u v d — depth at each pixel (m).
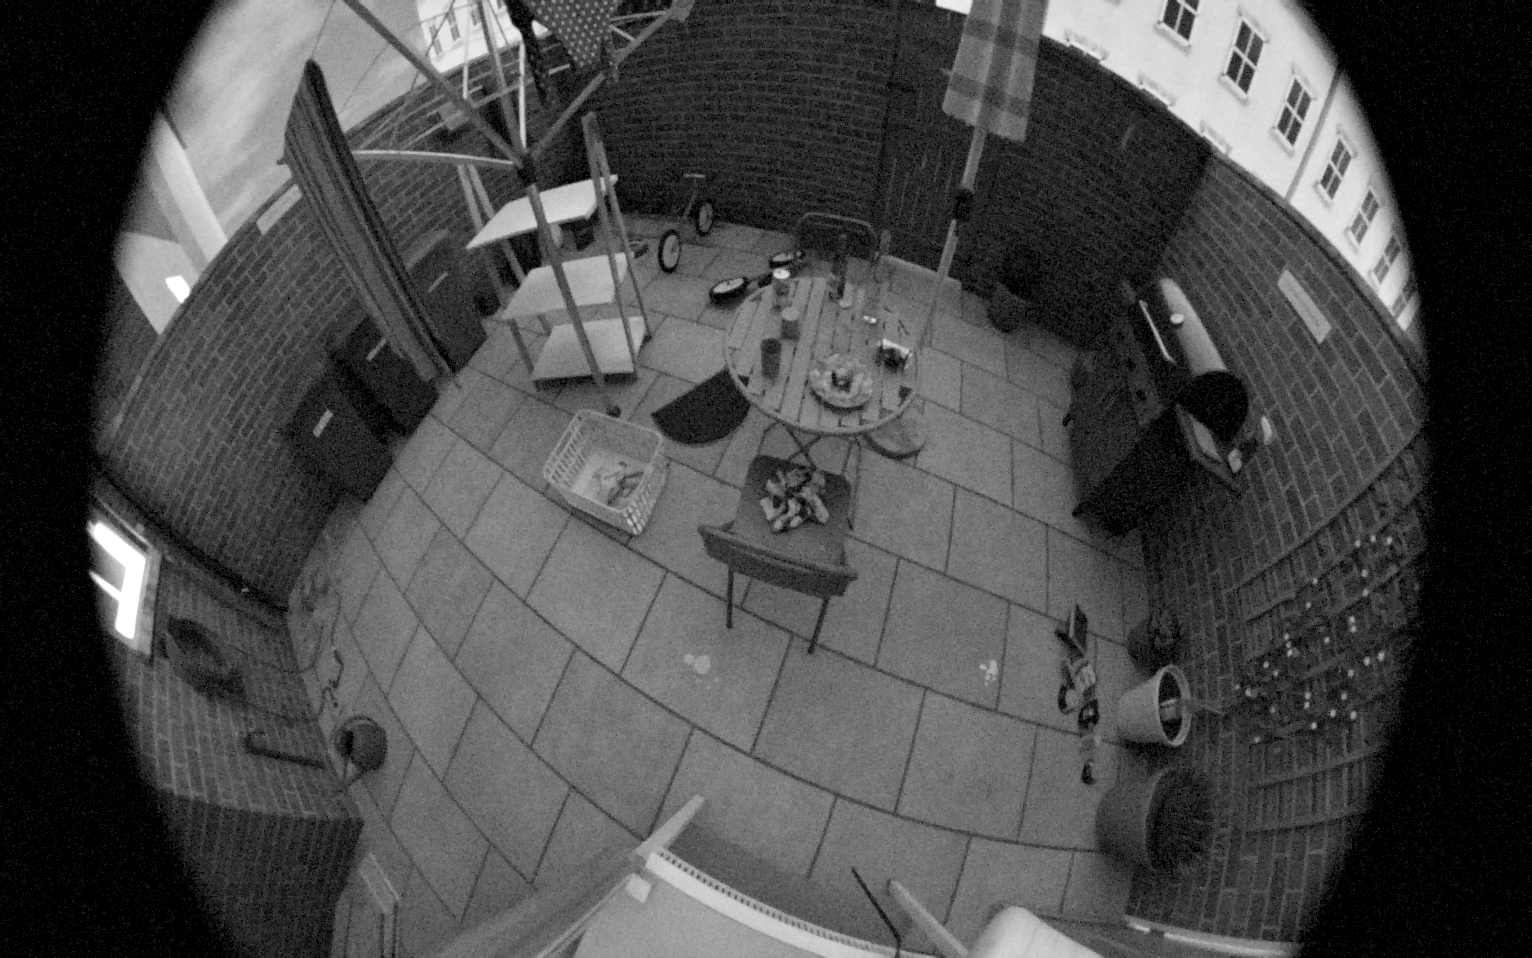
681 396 2.026
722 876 0.822
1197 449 0.789
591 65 0.499
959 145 1.873
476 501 1.720
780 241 2.905
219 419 0.662
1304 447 0.429
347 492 1.750
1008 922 0.157
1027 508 1.655
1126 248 1.634
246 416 0.867
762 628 1.432
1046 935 0.133
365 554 1.523
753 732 1.237
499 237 1.325
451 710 1.183
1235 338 0.855
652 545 1.610
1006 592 1.451
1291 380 0.498
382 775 0.952
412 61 0.275
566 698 1.272
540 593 1.487
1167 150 1.040
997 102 0.685
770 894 0.794
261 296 0.814
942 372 2.126
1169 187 1.171
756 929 0.411
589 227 2.972
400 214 1.652
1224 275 0.897
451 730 1.139
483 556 1.564
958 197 0.995
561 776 1.117
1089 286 1.990
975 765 1.113
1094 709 1.070
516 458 1.857
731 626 1.423
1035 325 2.441
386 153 0.637
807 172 2.495
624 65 2.209
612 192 1.499
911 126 1.934
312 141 0.280
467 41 0.461
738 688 1.318
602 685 1.309
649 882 0.425
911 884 0.917
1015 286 2.092
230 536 0.786
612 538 1.625
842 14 1.553
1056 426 1.926
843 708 1.271
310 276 1.133
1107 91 1.086
